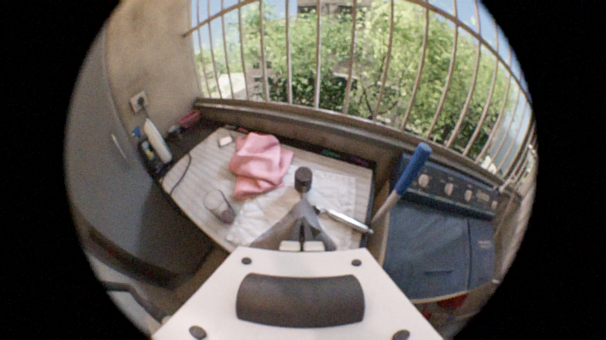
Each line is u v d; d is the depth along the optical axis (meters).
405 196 0.421
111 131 0.202
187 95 0.736
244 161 0.452
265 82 0.562
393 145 0.442
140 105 0.426
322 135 0.559
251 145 0.505
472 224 0.259
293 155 0.530
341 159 0.531
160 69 0.474
